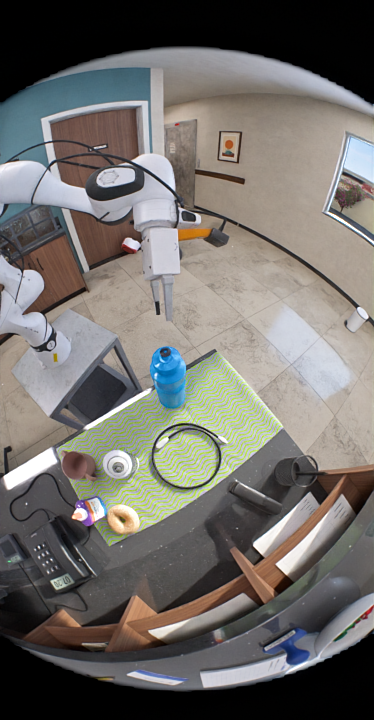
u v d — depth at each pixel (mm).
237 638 63
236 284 2016
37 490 407
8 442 1161
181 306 1829
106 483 440
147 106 646
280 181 1703
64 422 721
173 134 2075
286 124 827
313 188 1425
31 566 263
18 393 1377
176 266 309
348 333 1748
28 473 428
